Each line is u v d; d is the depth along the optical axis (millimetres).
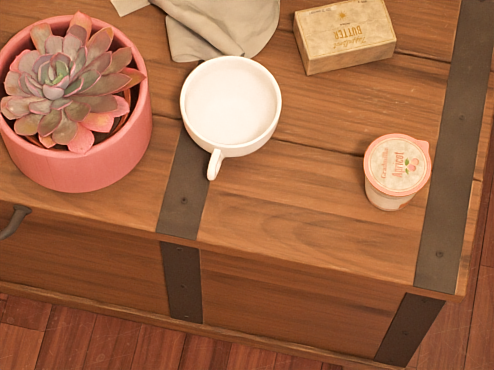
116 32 1255
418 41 1374
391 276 1273
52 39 1245
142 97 1229
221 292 1485
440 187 1309
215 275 1426
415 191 1234
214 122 1324
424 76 1358
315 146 1328
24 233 1435
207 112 1325
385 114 1341
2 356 1704
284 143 1326
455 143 1328
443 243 1286
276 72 1357
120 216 1293
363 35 1329
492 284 1752
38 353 1706
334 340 1576
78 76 1237
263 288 1433
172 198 1299
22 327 1719
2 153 1317
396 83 1355
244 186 1307
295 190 1307
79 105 1225
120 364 1702
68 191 1290
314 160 1320
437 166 1317
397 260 1280
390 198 1251
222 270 1403
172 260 1400
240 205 1299
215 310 1566
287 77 1355
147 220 1292
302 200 1303
